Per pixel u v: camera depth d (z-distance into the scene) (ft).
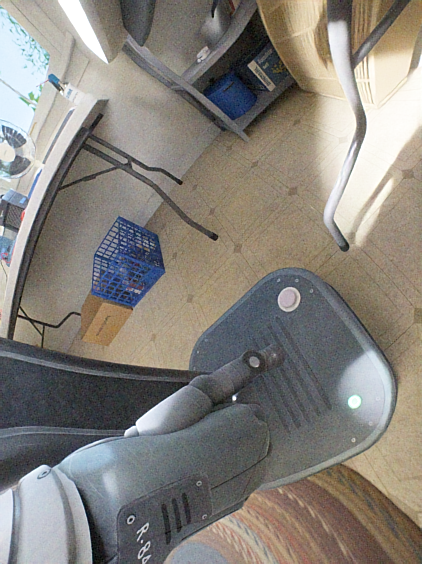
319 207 2.363
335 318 1.203
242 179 3.413
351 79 0.883
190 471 0.256
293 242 2.478
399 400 1.304
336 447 0.933
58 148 1.664
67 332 6.876
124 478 0.212
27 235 2.094
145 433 0.295
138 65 2.833
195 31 2.798
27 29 2.403
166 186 4.915
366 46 0.814
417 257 1.512
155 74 3.016
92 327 4.335
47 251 4.795
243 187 3.337
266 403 1.316
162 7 2.529
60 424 0.581
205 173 4.233
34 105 2.839
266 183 3.032
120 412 0.793
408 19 1.498
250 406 0.379
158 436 0.290
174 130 4.123
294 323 1.369
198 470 0.261
